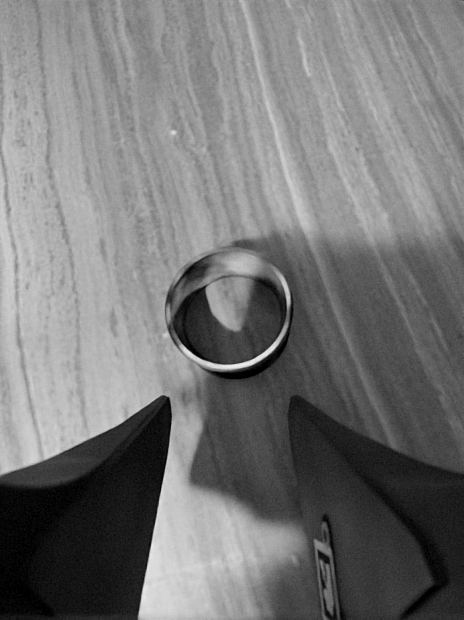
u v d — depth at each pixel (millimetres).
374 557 67
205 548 164
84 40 227
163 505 169
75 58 225
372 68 207
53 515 57
